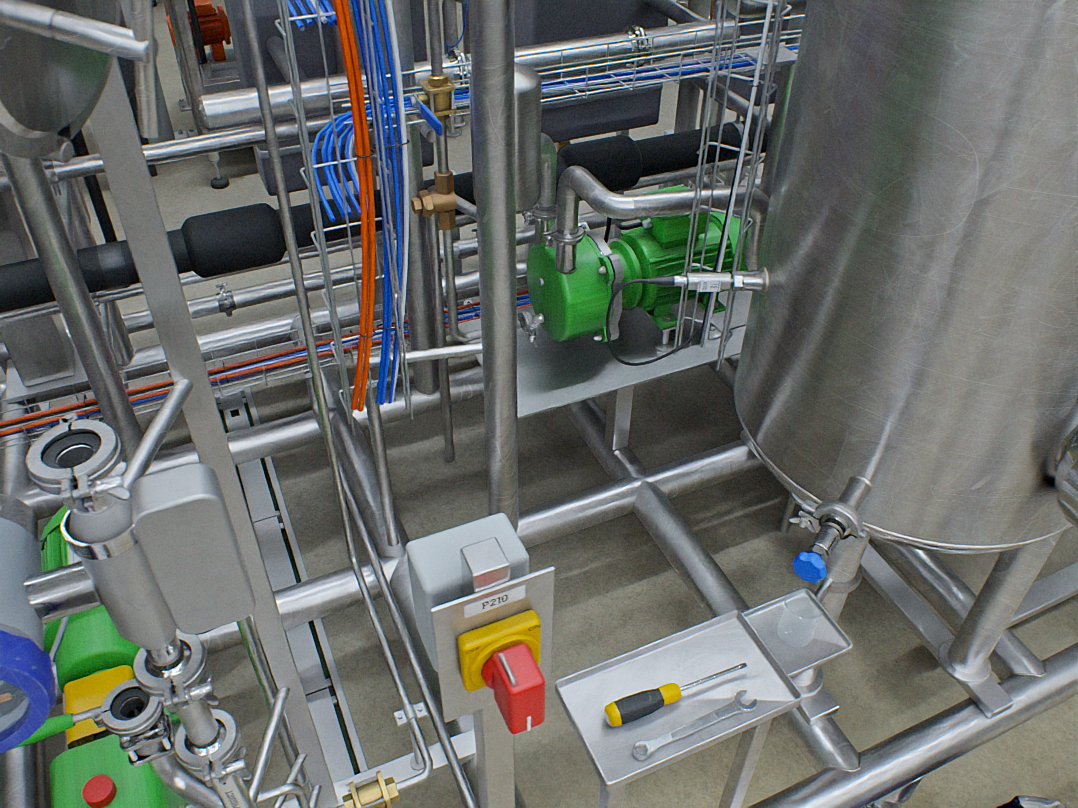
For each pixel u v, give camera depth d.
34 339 2.040
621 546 2.094
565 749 1.708
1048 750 1.705
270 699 1.184
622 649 1.880
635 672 1.157
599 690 1.137
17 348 2.036
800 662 1.190
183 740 0.884
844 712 1.770
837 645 1.211
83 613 1.299
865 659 1.863
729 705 1.115
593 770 1.676
